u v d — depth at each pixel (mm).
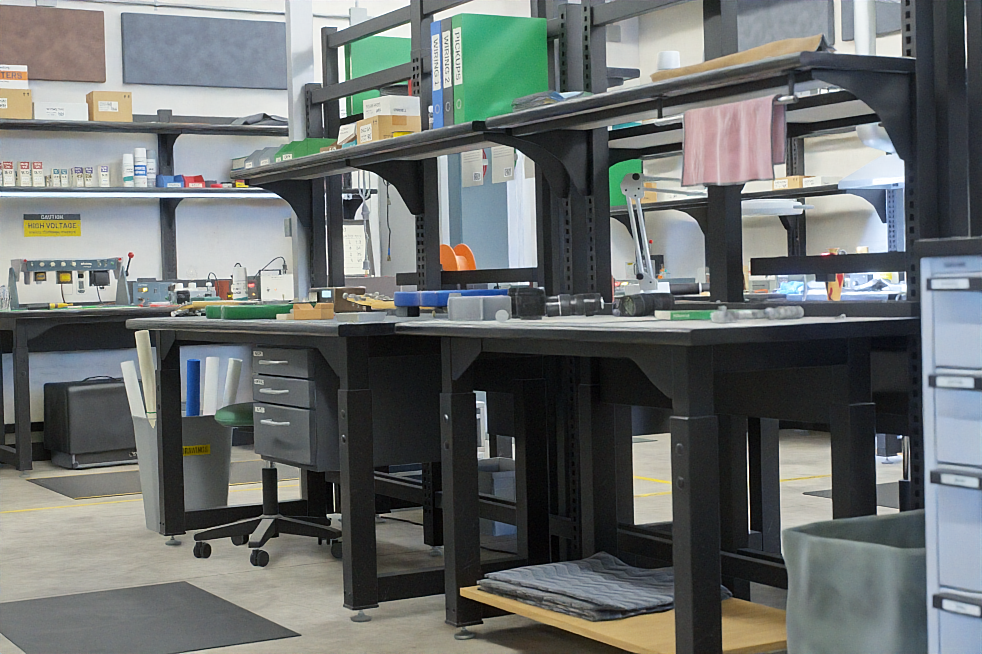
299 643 3897
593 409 4061
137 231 8610
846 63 3078
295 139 5848
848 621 2773
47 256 8372
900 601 2635
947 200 3208
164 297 8343
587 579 3813
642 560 4504
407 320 4077
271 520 5160
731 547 3860
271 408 4511
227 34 8794
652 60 10105
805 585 2848
